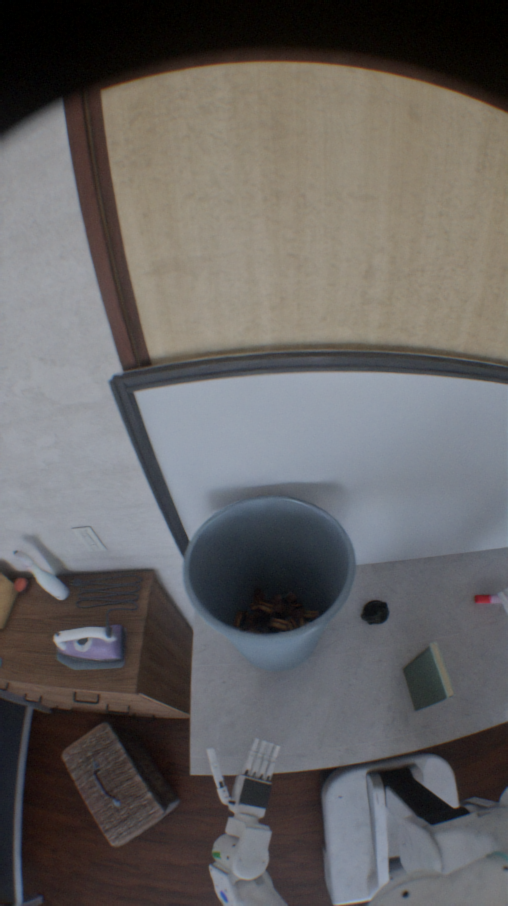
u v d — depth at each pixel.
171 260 0.368
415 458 0.681
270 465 0.668
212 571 0.692
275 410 0.564
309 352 0.470
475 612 0.888
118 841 0.771
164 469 0.644
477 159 0.223
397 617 0.897
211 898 0.808
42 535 0.829
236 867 0.374
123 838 0.782
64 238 0.289
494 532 0.956
